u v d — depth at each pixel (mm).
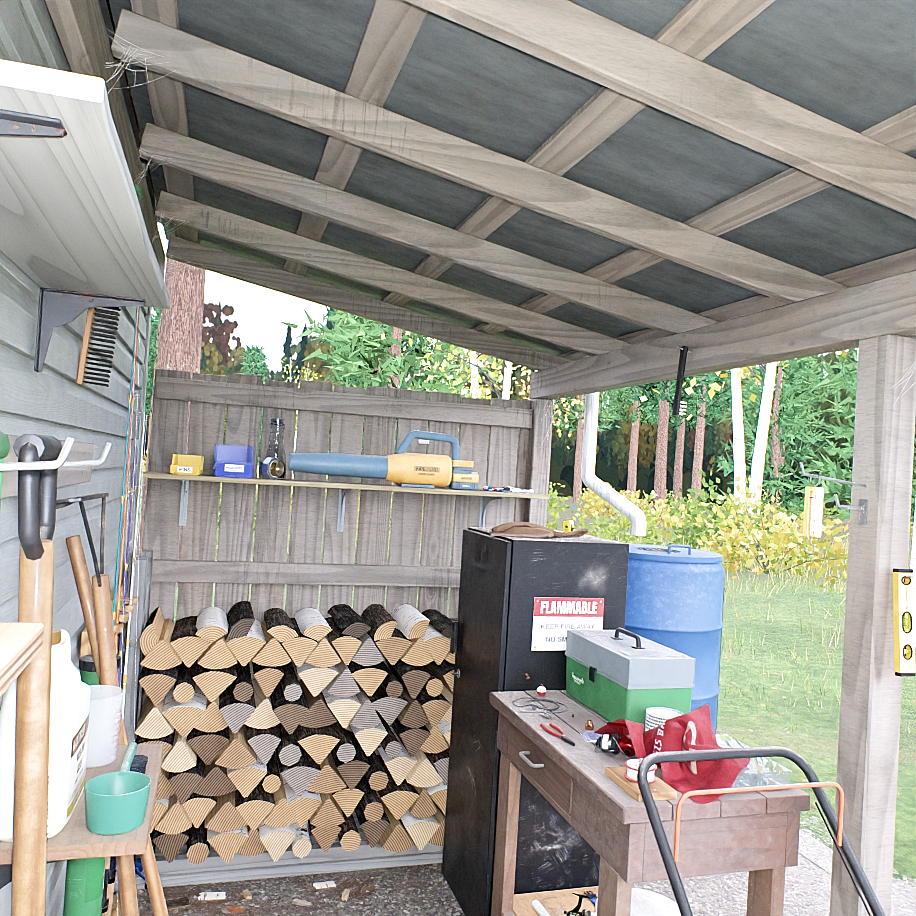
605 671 2379
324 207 2299
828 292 2115
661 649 2420
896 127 1395
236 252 3366
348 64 1659
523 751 2309
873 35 1214
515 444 3715
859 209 1751
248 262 3351
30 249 1064
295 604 3420
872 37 1219
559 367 3439
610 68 1289
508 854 2456
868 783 1722
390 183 2233
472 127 1800
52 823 1115
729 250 2026
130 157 2016
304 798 2951
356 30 1529
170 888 2866
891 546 1741
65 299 1339
